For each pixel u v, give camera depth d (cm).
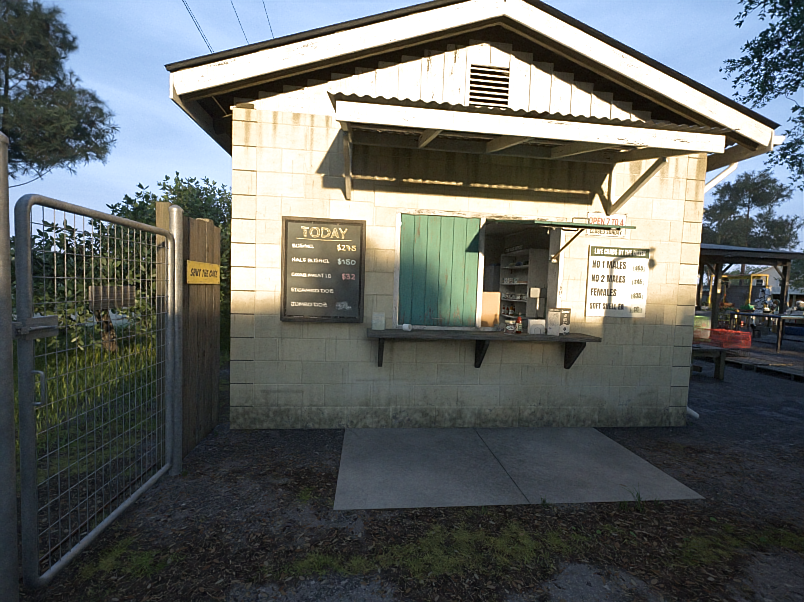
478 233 331.8
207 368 288.1
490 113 229.2
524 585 160.5
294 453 276.6
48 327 137.5
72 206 149.5
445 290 331.6
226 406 375.1
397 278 325.3
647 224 347.7
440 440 309.8
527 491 235.8
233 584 155.4
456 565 170.7
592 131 225.6
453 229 330.3
